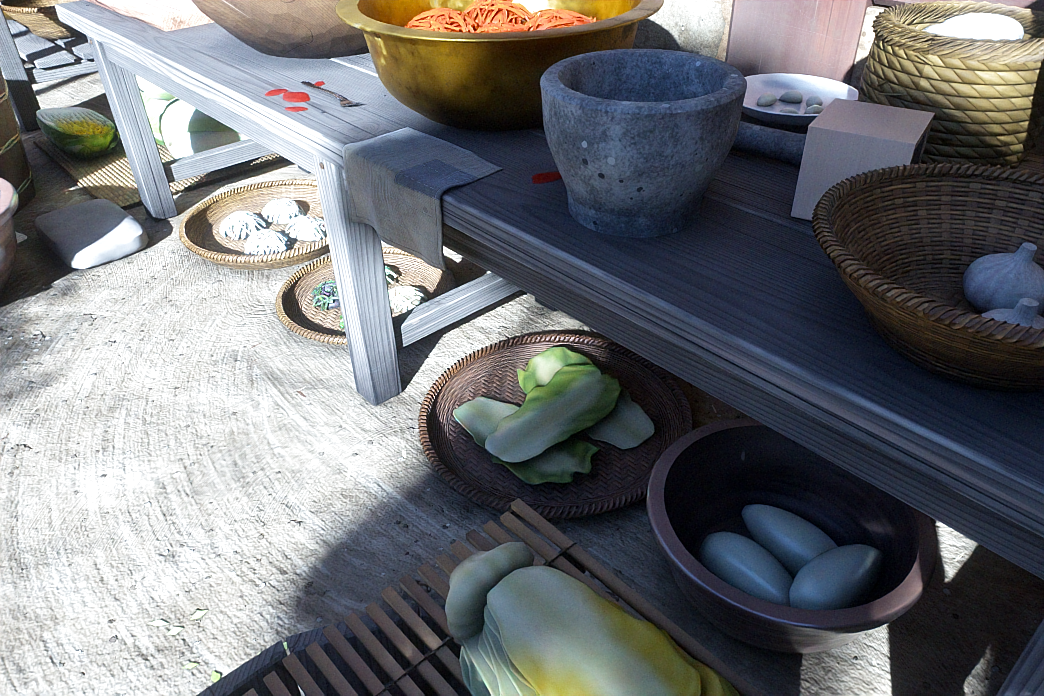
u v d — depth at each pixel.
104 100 2.452
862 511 0.901
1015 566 0.918
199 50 1.193
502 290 1.285
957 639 0.841
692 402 1.177
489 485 1.033
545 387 1.176
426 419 1.111
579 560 0.623
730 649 0.837
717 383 0.624
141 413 1.183
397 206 0.800
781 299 0.574
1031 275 0.514
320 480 1.058
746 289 0.587
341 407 1.185
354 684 0.637
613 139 0.590
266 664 0.593
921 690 0.794
